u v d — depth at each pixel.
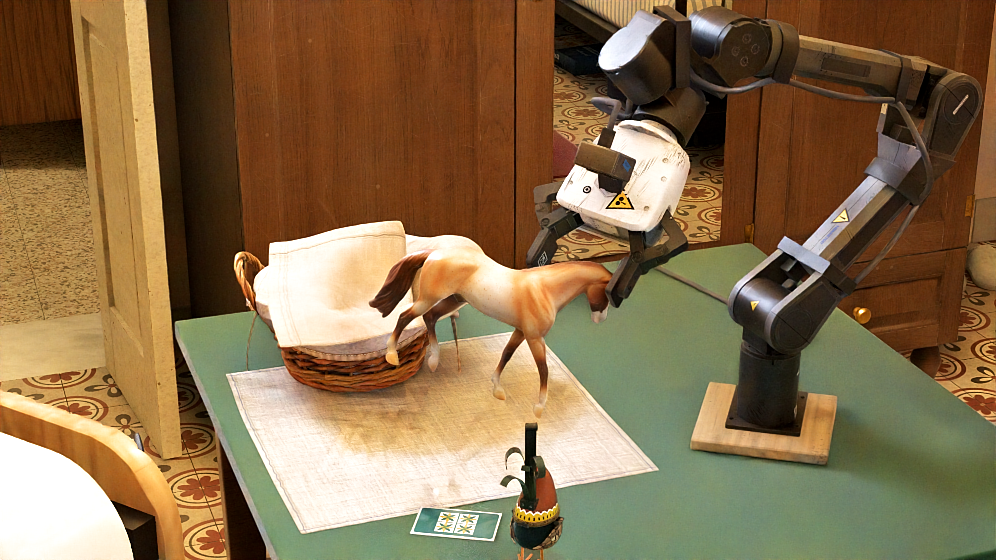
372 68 2.932
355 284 1.961
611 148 1.616
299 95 2.905
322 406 1.897
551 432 1.840
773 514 1.683
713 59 1.617
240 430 1.847
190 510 3.156
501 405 1.899
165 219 3.648
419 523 1.663
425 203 3.059
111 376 3.678
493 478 1.747
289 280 1.938
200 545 3.043
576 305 2.159
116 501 1.089
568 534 1.648
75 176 4.886
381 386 1.926
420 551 1.620
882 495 1.717
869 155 3.347
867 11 3.226
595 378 1.965
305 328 1.846
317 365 1.913
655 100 1.627
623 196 1.584
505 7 2.973
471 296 1.580
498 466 1.771
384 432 1.840
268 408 1.893
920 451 1.803
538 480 1.555
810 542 1.635
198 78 3.206
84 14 3.287
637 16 1.621
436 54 2.962
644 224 1.567
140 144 3.073
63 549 1.012
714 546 1.628
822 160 3.314
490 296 1.573
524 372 1.978
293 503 1.701
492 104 3.032
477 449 1.805
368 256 1.980
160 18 3.487
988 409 3.534
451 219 3.089
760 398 1.806
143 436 3.424
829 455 1.795
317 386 1.925
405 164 3.018
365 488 1.728
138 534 1.063
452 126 3.022
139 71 3.025
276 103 2.899
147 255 3.154
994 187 4.370
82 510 1.032
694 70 1.632
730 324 2.105
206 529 3.094
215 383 1.953
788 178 3.305
